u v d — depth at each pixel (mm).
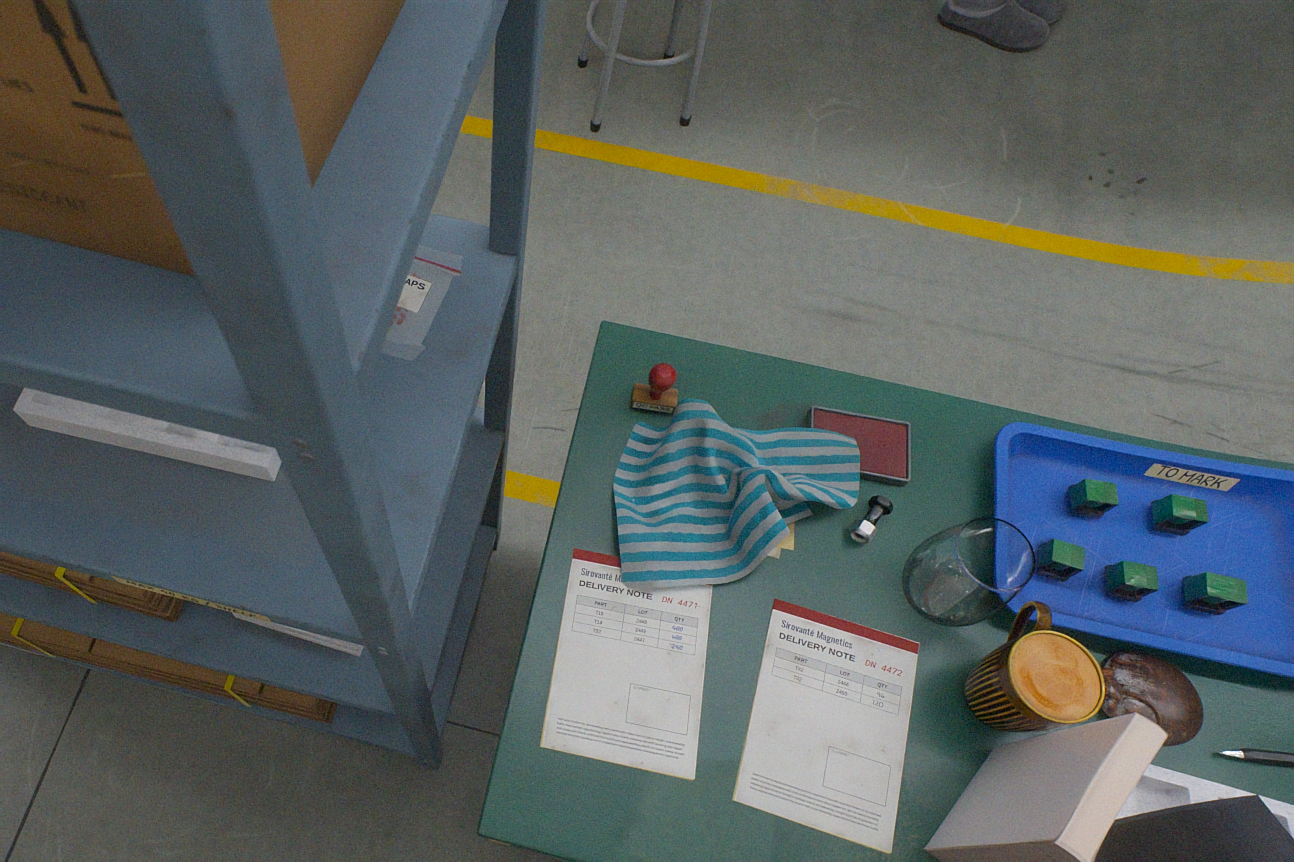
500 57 689
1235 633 866
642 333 1005
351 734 1446
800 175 2107
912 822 793
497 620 1651
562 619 865
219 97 212
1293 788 812
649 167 2111
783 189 2087
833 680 843
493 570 1692
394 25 485
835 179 2103
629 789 802
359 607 629
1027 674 754
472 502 1202
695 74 2035
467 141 2140
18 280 412
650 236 2027
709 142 2146
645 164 2115
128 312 405
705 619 866
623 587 878
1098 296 1971
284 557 762
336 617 740
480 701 1589
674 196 2076
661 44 2285
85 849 1481
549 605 872
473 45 479
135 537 768
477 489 1210
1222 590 846
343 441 392
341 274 415
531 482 1769
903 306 1954
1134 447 917
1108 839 759
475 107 2186
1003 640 862
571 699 832
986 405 970
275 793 1522
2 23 299
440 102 461
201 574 754
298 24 369
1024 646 764
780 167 2116
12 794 1515
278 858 1479
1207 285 1983
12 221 414
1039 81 2242
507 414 1208
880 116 2190
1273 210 2061
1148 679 829
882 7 2353
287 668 1106
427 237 906
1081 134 2169
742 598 877
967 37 2307
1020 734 826
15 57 312
